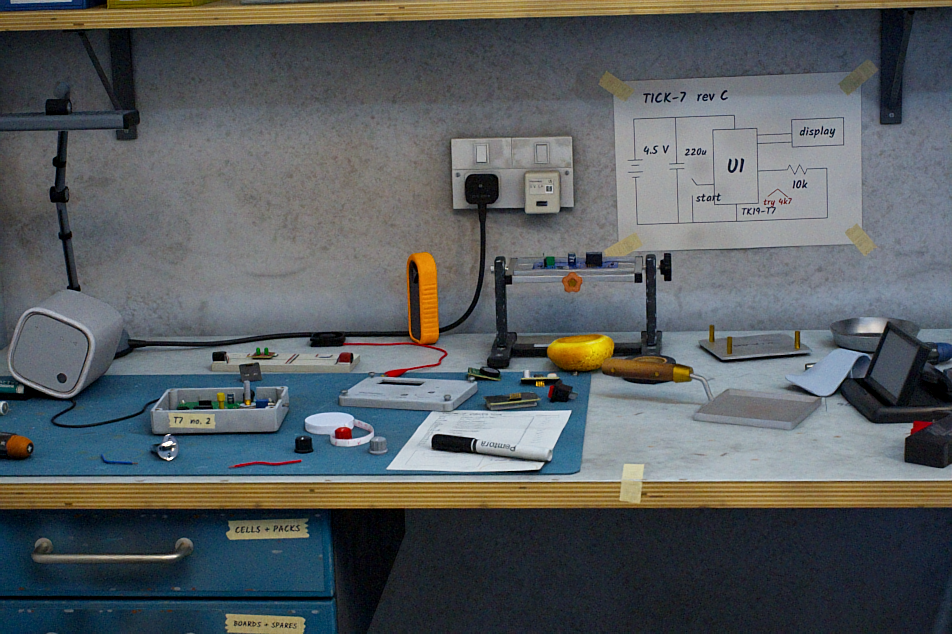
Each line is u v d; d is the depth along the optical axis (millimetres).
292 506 1756
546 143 2264
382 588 2115
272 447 1853
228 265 2352
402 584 2426
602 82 2258
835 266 2284
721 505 1719
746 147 2258
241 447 1856
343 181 2315
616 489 1724
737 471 1736
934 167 2247
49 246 2367
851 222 2270
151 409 1905
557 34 2252
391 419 1940
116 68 2303
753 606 2390
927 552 2354
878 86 2232
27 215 2360
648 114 2263
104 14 2073
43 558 1778
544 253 2313
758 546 2372
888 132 2243
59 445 1884
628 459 1783
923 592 2366
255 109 2305
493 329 2340
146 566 1812
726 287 2302
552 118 2275
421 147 2297
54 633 1835
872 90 2234
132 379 2139
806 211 2271
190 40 2293
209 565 1806
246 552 1800
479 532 2401
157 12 2067
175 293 2366
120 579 1817
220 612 1816
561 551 2397
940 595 2365
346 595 1869
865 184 2259
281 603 1809
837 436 1836
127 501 1769
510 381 2077
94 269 2368
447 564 2414
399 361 2192
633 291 2313
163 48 2298
